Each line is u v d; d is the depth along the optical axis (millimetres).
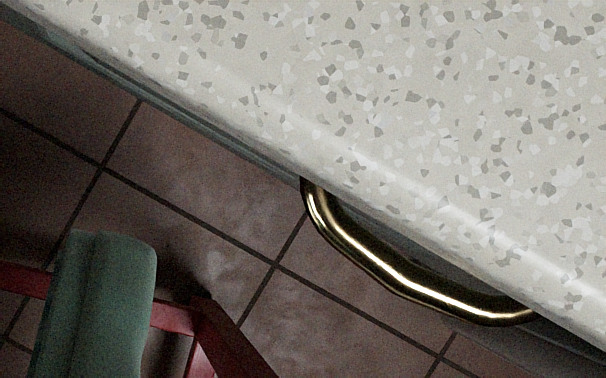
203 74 221
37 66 1092
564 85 225
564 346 788
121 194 1122
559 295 235
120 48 221
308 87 221
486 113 225
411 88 223
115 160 1115
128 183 1120
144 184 1121
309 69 221
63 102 1100
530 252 231
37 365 115
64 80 1096
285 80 221
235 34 219
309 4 218
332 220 339
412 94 223
